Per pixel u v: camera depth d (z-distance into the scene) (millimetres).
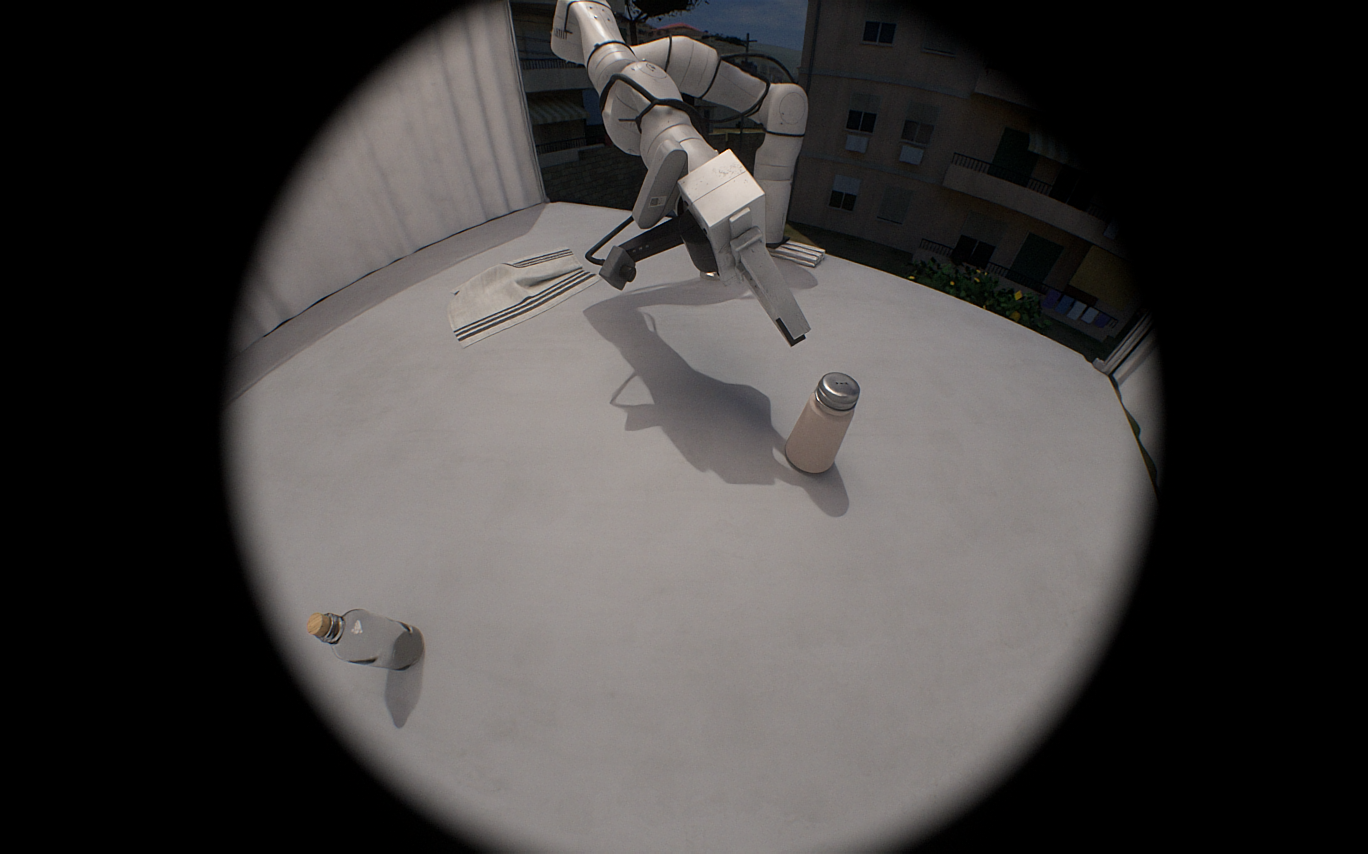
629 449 366
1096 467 338
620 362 470
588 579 271
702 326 534
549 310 576
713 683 219
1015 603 240
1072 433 381
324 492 313
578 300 599
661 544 293
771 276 278
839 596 260
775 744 190
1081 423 395
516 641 234
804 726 197
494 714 196
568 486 333
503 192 1052
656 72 288
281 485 314
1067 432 382
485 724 191
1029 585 249
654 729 198
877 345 507
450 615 242
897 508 314
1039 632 219
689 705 209
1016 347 528
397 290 691
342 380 457
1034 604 236
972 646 222
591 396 423
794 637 240
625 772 178
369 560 266
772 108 525
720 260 311
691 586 269
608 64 313
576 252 773
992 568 265
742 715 204
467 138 857
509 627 240
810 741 190
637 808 163
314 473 330
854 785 167
